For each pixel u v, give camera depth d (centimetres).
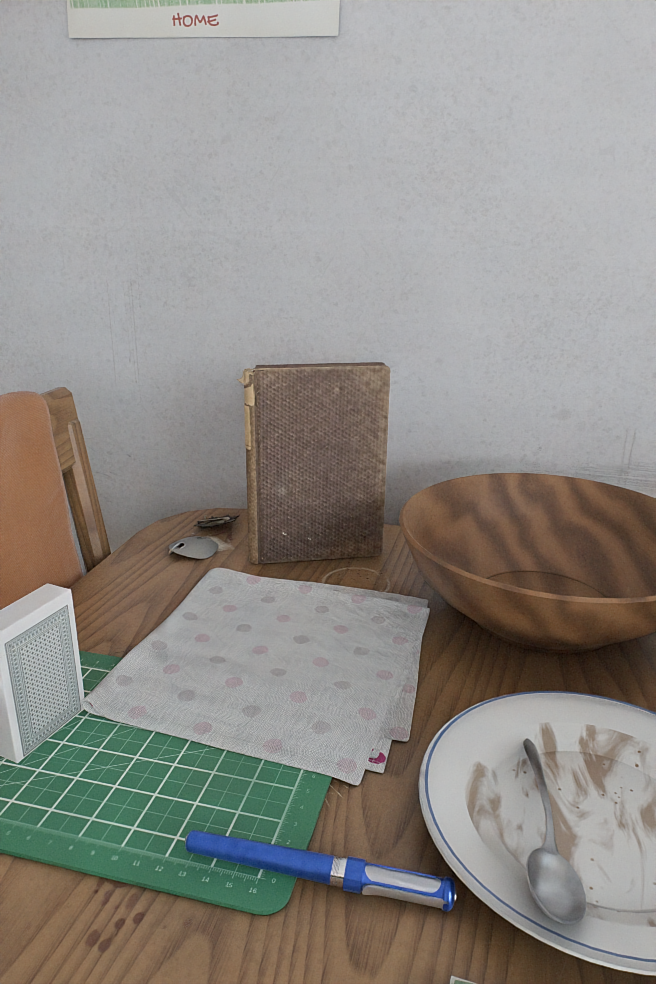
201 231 78.4
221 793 42.8
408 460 81.6
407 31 67.3
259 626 59.5
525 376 75.4
